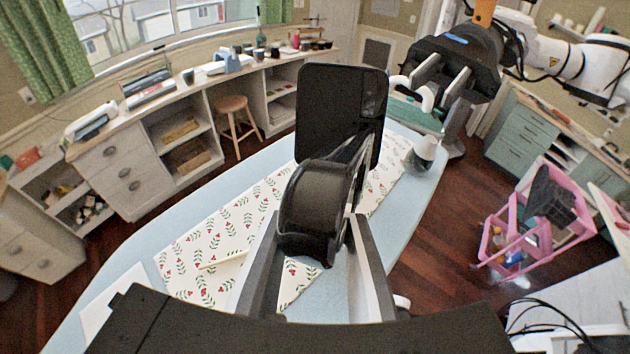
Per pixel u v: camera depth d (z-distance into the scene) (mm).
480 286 954
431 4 1691
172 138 1181
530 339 180
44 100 491
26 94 419
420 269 1083
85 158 641
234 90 1829
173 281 232
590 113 1004
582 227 421
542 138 1259
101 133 682
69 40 494
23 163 420
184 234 293
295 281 264
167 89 958
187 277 243
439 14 1867
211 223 316
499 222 1116
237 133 1944
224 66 1136
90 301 164
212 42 1355
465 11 192
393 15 2269
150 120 1270
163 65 1129
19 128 429
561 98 1235
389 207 372
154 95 908
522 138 1439
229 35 1426
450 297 932
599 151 823
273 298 63
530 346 171
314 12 1939
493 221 1154
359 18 2574
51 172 694
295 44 1621
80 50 576
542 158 1252
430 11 1754
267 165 431
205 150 1541
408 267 1096
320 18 2089
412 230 338
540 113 1172
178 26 1094
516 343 199
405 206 375
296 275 271
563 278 840
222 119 1889
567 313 353
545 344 150
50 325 408
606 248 922
